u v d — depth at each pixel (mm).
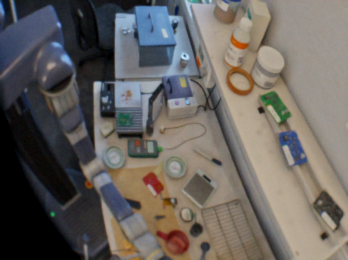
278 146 546
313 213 428
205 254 607
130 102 910
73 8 1345
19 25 362
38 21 408
